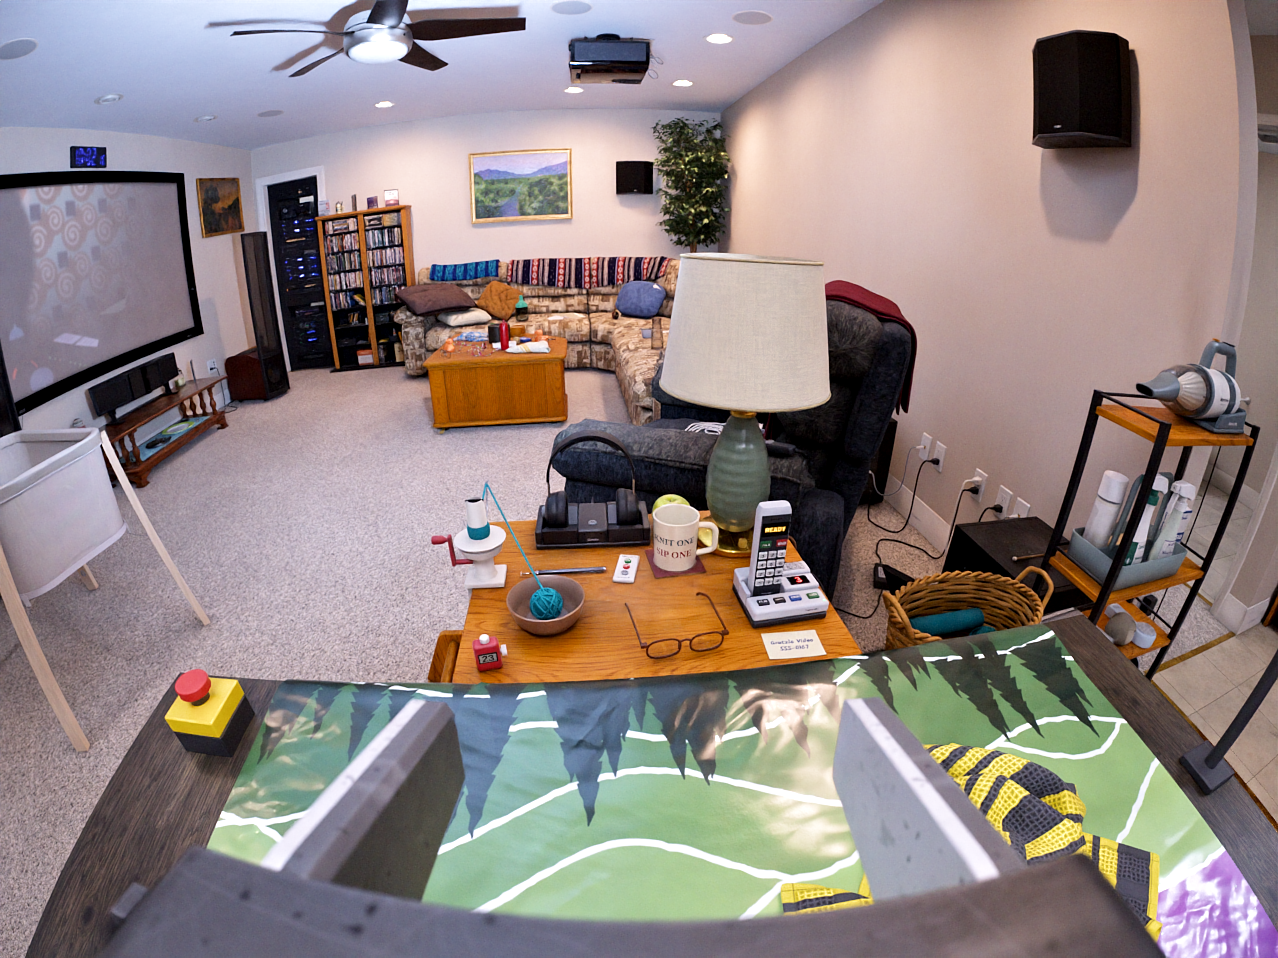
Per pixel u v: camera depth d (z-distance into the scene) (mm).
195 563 2025
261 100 2894
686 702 560
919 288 2170
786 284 789
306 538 2251
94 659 1410
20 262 1818
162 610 1714
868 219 2505
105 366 2723
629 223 5197
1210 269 840
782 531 847
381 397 4261
